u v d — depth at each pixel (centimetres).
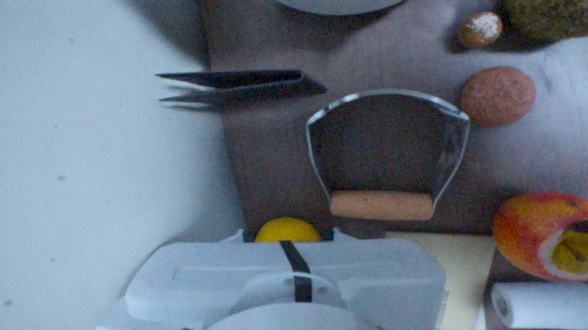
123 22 16.0
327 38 20.2
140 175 16.9
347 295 11.9
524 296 18.8
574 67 16.0
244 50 22.4
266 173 25.5
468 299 22.8
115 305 12.1
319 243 18.1
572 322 17.1
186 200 21.2
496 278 22.1
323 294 12.5
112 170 14.9
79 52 13.1
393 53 19.2
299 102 22.5
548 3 12.2
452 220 21.8
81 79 13.2
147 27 18.0
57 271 11.3
